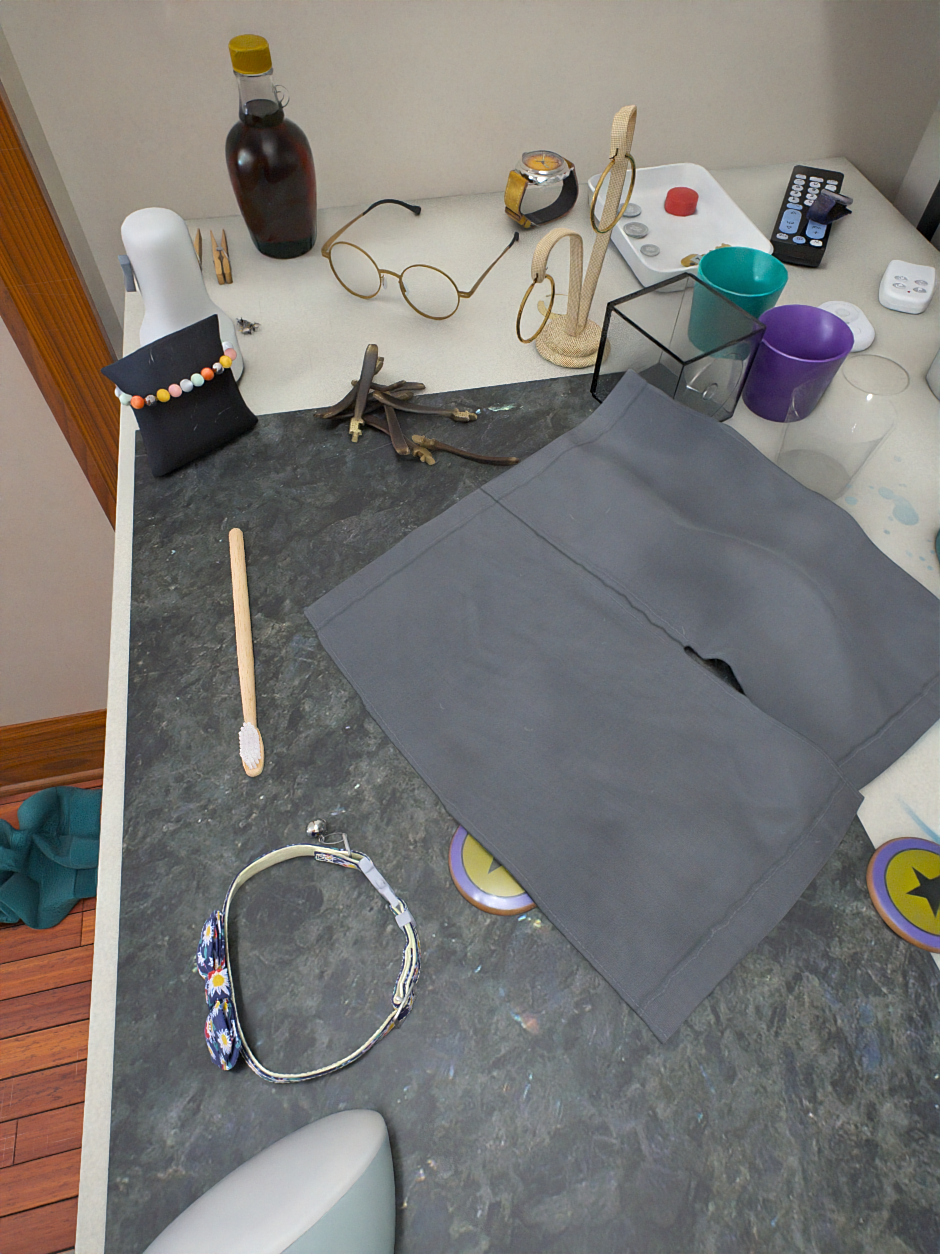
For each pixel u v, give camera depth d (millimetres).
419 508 545
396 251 730
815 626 477
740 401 617
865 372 640
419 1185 329
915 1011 369
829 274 718
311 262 717
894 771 440
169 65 660
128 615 491
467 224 758
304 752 438
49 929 1332
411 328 664
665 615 485
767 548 514
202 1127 339
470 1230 321
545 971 376
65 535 1034
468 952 380
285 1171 273
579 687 459
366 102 710
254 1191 269
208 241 733
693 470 561
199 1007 365
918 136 849
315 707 455
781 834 402
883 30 758
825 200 709
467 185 786
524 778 428
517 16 684
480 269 715
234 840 409
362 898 394
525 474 562
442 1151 335
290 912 389
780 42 746
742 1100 348
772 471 550
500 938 384
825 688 459
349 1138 280
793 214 736
